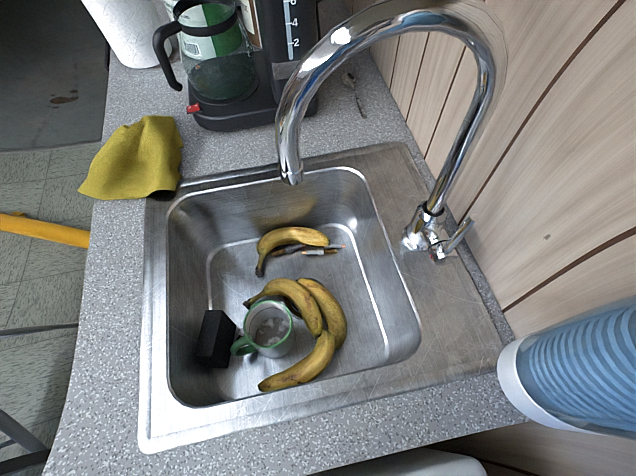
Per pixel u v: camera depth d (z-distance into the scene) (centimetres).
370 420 42.4
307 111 67.0
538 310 41.4
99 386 45.4
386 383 44.2
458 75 47.7
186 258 62.3
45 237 157.7
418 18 22.9
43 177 184.5
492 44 25.8
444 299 49.5
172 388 45.4
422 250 53.0
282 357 62.9
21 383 133.8
